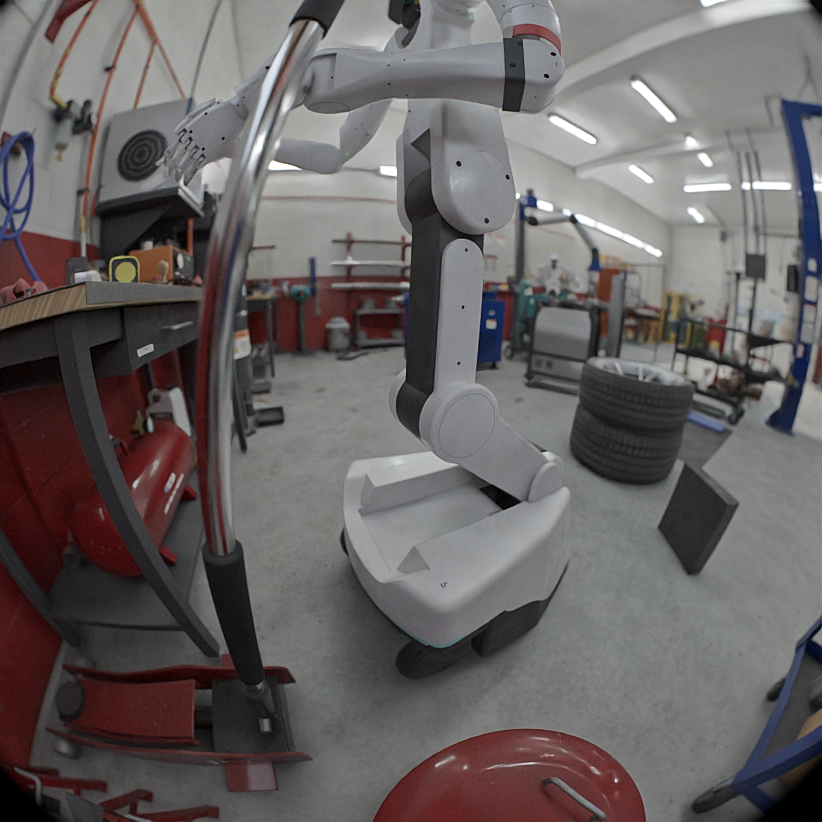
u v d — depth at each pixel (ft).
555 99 9.206
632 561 2.698
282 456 5.240
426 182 1.482
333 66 0.941
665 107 7.495
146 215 2.847
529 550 1.775
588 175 17.431
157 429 2.663
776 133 4.265
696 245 22.119
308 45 0.447
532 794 0.388
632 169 14.884
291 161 2.168
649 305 24.839
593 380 4.600
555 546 2.070
